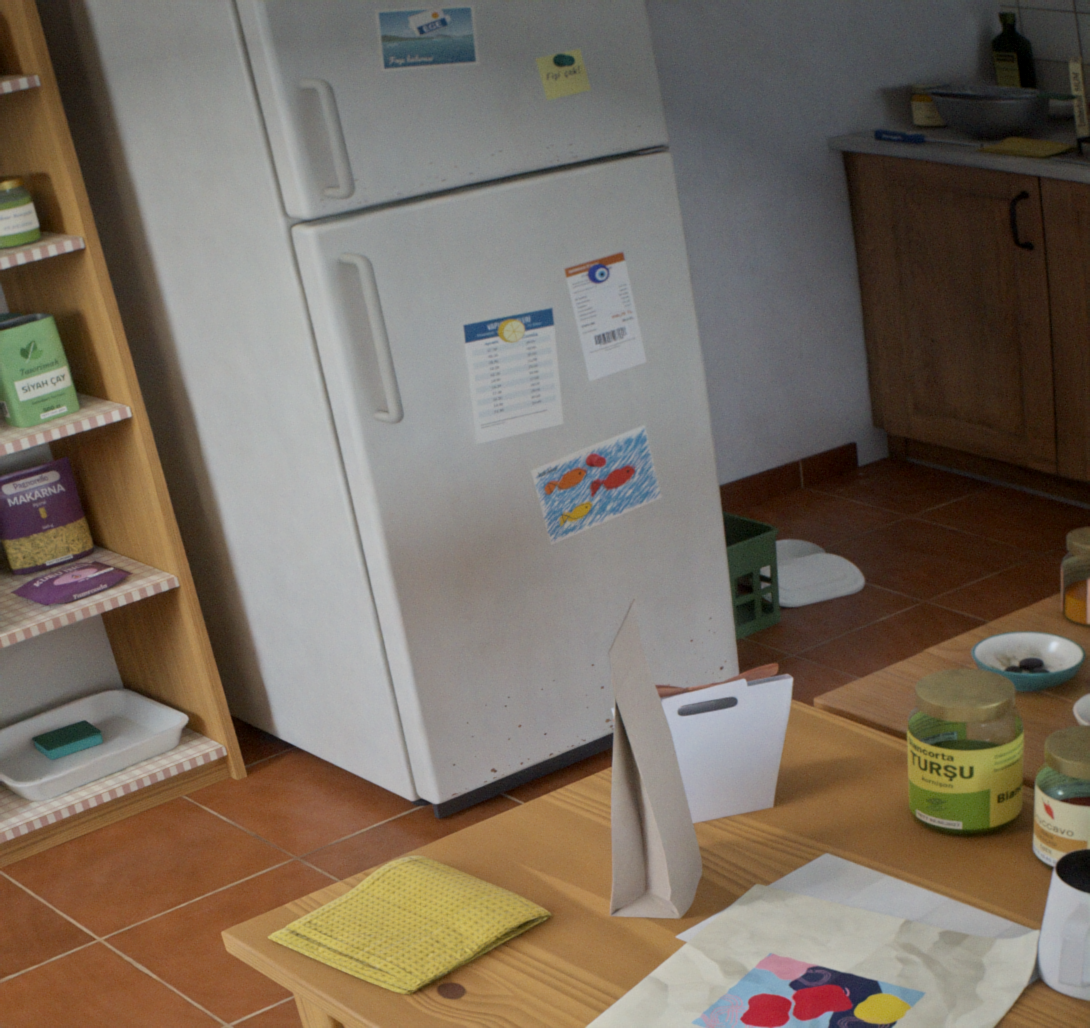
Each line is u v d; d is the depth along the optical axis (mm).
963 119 3510
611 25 2470
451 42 2363
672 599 3097
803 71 3570
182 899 3026
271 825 3183
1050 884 1525
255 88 2326
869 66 3647
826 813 1661
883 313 3919
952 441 3994
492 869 1656
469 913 1572
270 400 2745
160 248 2728
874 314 3941
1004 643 1877
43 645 3357
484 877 1647
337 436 2682
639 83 2548
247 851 3123
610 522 2946
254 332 2670
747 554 3441
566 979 1507
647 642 3116
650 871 1542
